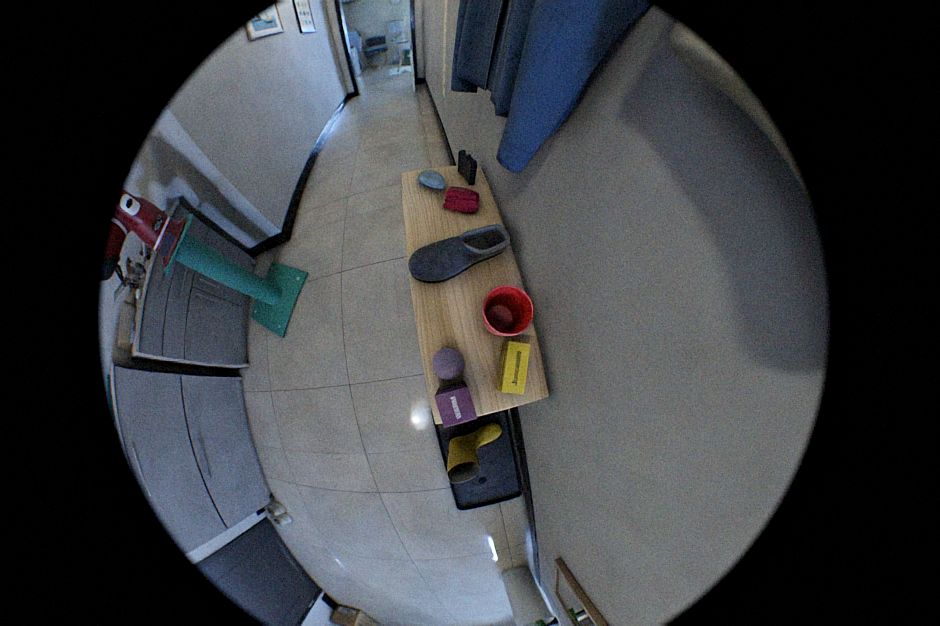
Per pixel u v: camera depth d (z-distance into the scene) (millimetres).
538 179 337
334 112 1308
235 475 414
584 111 154
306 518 616
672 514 83
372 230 1040
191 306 389
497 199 584
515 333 394
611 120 127
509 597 392
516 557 659
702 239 90
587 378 320
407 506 734
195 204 305
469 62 220
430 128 1318
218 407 506
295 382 829
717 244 75
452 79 303
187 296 359
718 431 70
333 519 651
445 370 404
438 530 705
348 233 1030
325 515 651
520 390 405
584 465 322
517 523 735
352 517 676
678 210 106
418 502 746
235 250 717
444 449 822
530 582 471
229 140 267
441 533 701
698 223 89
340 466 754
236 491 354
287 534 525
